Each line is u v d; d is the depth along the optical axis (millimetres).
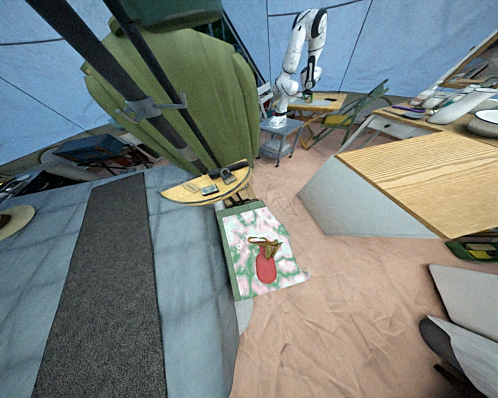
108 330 393
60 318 420
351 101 1770
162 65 294
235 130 522
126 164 1928
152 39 259
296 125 1144
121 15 122
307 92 1152
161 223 624
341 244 995
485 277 615
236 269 609
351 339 693
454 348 550
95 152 1279
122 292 452
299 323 748
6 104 971
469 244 878
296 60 745
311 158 1679
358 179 560
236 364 676
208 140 530
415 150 593
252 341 721
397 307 753
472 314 617
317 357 665
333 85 1652
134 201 723
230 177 358
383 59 1093
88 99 1292
